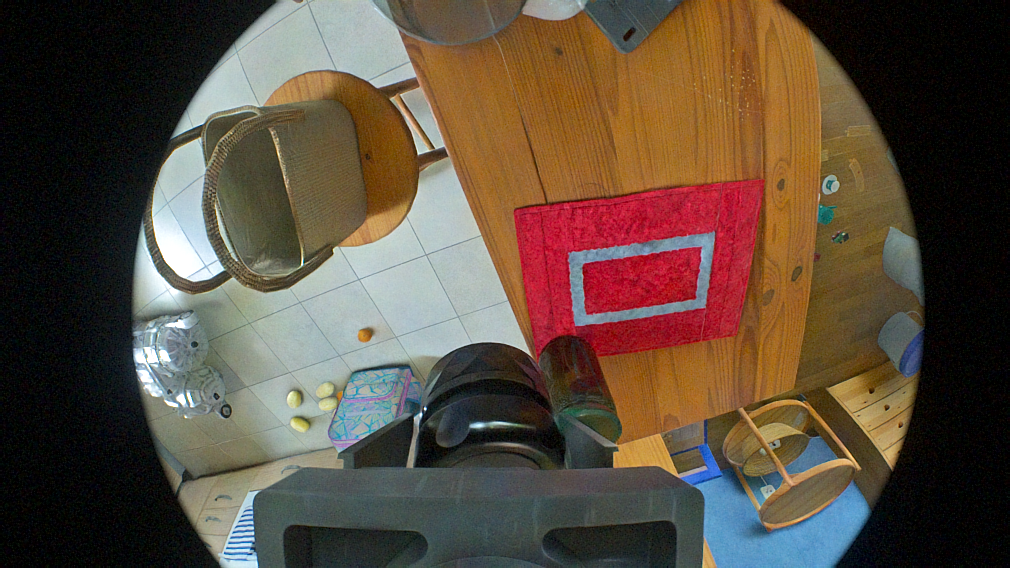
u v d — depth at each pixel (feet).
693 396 1.953
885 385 5.716
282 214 1.745
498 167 1.243
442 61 1.052
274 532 0.207
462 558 0.220
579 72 1.096
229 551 4.109
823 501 5.284
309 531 0.245
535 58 1.066
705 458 4.999
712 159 1.269
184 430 5.780
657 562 0.262
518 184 1.280
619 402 1.931
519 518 0.228
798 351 1.838
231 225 1.342
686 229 1.402
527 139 1.202
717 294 1.580
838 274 4.885
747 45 1.056
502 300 4.736
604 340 1.676
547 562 0.225
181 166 3.430
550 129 1.187
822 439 6.726
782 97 1.151
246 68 3.024
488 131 1.177
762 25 1.015
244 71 3.039
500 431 0.467
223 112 1.061
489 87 1.104
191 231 3.867
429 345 5.051
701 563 0.236
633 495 0.238
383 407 4.510
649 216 1.362
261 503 0.209
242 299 4.437
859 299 5.178
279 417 5.660
